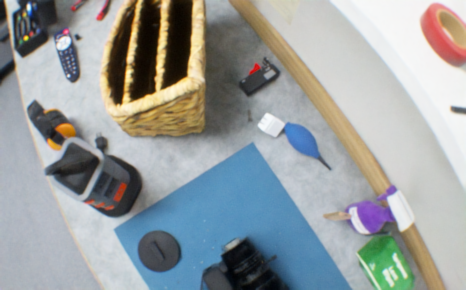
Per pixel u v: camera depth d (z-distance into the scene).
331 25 0.562
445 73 0.189
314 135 0.746
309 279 0.643
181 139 0.714
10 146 1.531
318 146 0.739
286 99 0.768
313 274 0.647
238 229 0.664
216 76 0.770
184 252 0.639
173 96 0.492
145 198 0.668
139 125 0.628
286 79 0.785
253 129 0.737
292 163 0.721
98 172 0.462
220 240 0.654
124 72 0.729
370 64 0.528
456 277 0.536
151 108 0.542
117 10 0.812
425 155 0.508
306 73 0.717
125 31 0.707
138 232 0.642
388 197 0.500
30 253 1.367
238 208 0.678
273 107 0.758
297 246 0.663
